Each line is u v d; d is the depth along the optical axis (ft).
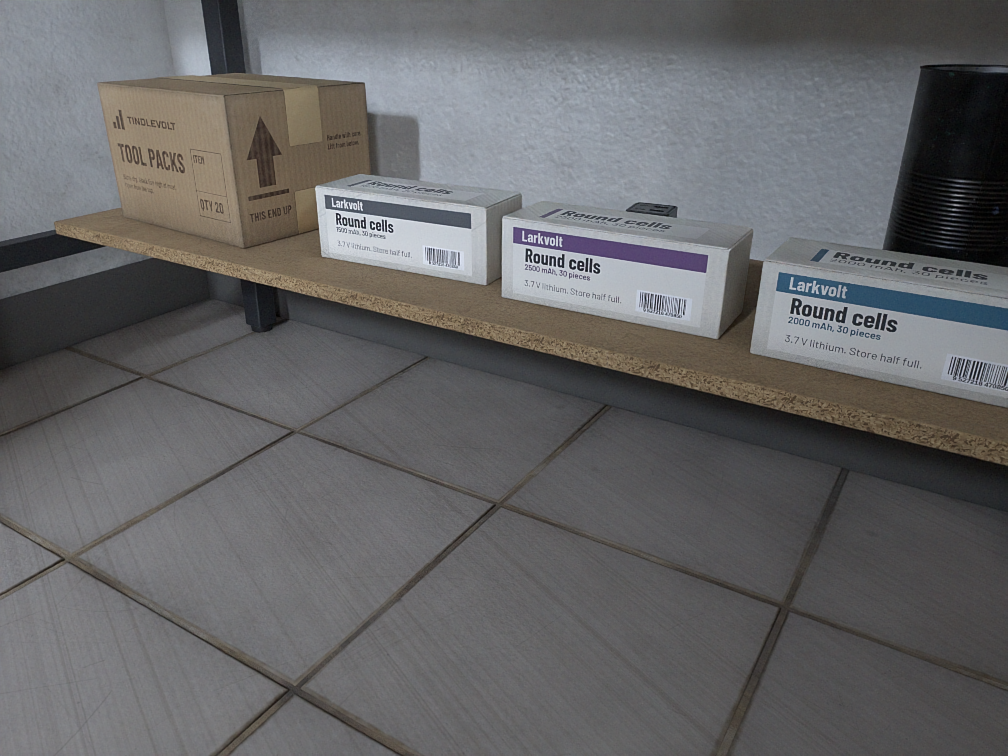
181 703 1.987
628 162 3.050
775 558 2.526
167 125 2.841
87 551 2.541
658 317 2.123
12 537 2.605
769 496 2.848
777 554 2.545
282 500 2.809
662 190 3.018
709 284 2.019
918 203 2.031
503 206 2.450
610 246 2.118
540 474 2.977
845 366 1.867
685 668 2.100
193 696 2.007
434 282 2.488
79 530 2.643
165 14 4.109
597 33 2.936
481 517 2.725
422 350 3.972
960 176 1.938
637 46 2.874
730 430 3.215
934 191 1.989
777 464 3.049
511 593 2.367
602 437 3.236
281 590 2.375
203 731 1.910
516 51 3.134
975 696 2.020
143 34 4.033
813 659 2.133
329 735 1.902
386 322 4.036
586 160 3.141
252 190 2.782
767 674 2.084
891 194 2.605
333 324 4.253
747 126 2.770
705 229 2.126
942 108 1.928
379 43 3.466
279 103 2.782
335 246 2.686
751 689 2.045
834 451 3.012
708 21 2.716
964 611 2.306
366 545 2.576
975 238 1.976
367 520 2.701
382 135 3.637
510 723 1.935
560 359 3.540
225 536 2.616
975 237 1.975
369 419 3.366
